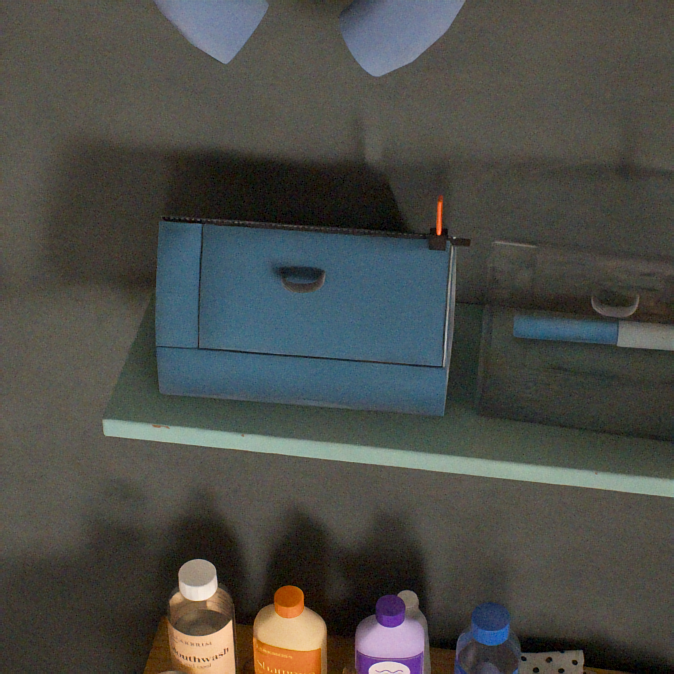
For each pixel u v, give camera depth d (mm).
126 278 1618
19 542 1892
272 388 1449
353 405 1450
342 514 1781
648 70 1386
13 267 1632
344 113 1458
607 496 1702
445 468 1420
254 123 1480
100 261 1609
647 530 1724
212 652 1708
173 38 1438
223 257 1411
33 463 1805
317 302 1409
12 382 1732
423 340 1407
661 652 1839
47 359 1704
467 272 1548
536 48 1389
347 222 1533
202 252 1413
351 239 1399
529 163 1461
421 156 1474
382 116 1454
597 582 1785
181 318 1427
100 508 1835
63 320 1666
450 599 1840
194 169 1522
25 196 1573
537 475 1408
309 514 1789
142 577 1898
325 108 1458
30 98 1501
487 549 1780
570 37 1377
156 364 1503
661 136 1423
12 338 1692
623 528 1728
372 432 1434
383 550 1807
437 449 1417
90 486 1815
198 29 1304
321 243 1402
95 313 1653
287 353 1426
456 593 1832
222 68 1449
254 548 1837
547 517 1735
